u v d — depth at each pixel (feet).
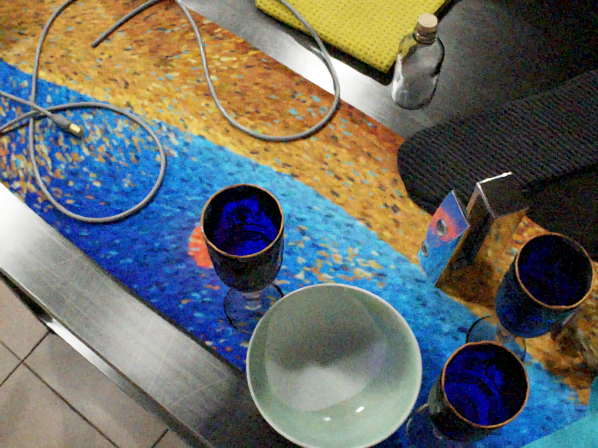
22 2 2.323
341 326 1.759
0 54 2.222
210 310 1.842
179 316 1.834
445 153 2.026
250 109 2.117
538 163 2.023
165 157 2.044
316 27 2.222
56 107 2.108
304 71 2.195
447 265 1.758
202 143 2.064
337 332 1.762
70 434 4.523
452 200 1.623
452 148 2.039
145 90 2.150
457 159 2.018
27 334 4.823
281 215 1.422
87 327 1.831
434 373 1.769
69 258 1.917
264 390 1.638
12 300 4.932
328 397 1.709
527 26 2.288
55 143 2.067
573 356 1.784
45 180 2.011
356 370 1.737
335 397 1.709
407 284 1.874
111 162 2.037
